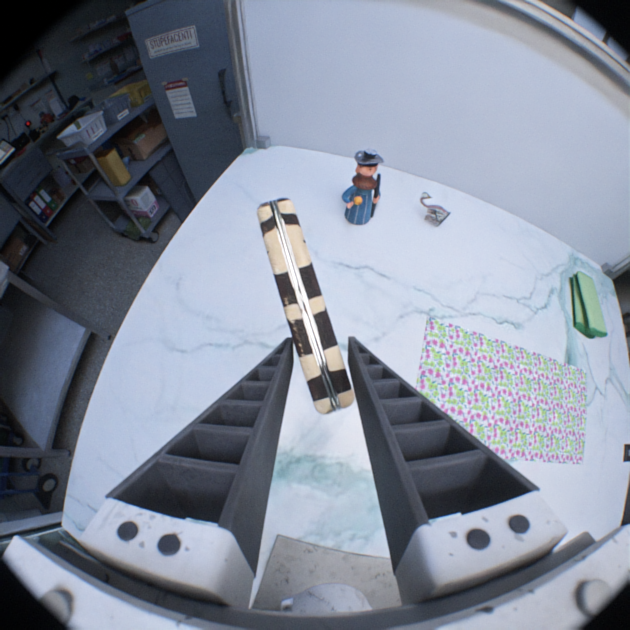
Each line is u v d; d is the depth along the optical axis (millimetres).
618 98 206
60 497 838
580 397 456
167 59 625
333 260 572
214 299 522
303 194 657
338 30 375
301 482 392
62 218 1742
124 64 1606
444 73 407
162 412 422
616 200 428
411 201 670
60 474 903
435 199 683
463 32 293
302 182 678
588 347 516
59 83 1025
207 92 795
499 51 296
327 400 129
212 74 711
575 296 556
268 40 421
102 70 1398
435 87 450
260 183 673
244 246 579
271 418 78
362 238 602
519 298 562
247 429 64
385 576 311
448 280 568
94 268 1496
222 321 503
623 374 482
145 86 909
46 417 848
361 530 359
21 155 911
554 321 542
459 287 562
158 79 717
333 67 475
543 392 463
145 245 1582
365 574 314
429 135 585
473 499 51
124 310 1375
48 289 1408
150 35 499
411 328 515
